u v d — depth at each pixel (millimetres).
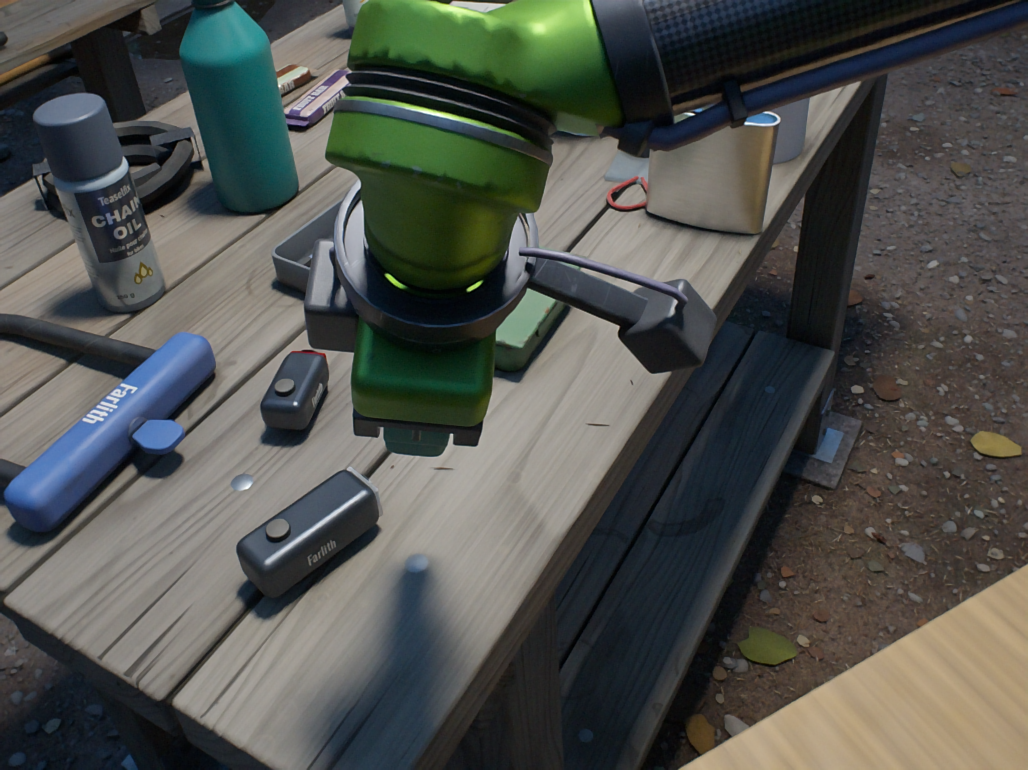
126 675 505
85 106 683
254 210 858
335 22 1215
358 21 265
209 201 886
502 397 650
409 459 611
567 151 910
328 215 802
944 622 622
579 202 838
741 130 728
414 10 249
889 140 2442
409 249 298
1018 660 598
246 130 814
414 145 247
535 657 656
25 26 1931
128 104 2378
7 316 737
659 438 1355
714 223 781
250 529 576
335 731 472
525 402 645
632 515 1251
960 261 2025
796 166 858
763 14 243
